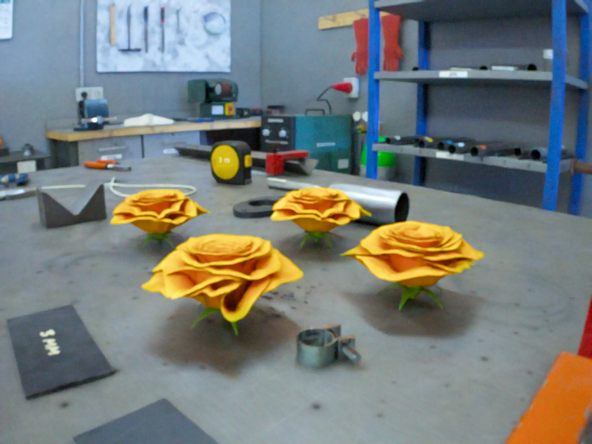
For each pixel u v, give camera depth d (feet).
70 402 0.633
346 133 8.814
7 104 7.354
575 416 0.299
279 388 0.706
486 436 0.572
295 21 9.916
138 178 2.766
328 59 9.374
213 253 0.843
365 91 8.787
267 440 0.584
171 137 7.814
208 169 3.106
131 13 8.557
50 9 7.466
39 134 7.916
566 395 0.327
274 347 0.833
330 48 9.272
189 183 2.563
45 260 1.270
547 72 4.745
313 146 8.295
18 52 7.263
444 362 0.771
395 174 8.272
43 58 7.630
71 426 0.578
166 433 0.574
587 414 0.300
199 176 2.808
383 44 8.239
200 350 0.816
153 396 0.671
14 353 0.736
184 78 9.801
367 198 1.638
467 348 0.814
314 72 9.757
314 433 0.599
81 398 0.647
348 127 8.820
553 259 1.287
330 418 0.632
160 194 1.459
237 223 1.704
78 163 6.826
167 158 3.793
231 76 10.608
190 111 10.024
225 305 0.838
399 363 0.774
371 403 0.665
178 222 1.323
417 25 7.595
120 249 1.389
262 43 10.938
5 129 7.430
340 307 1.002
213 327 0.906
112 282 1.124
